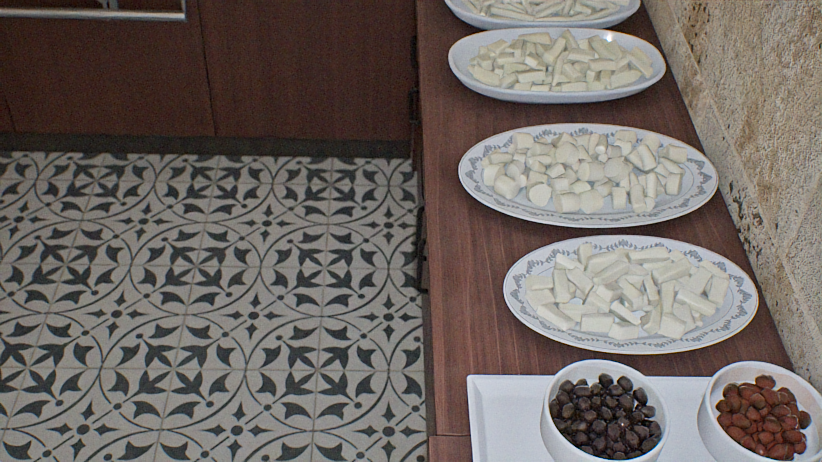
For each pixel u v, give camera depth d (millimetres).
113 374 2056
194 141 2604
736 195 1301
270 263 2332
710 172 1334
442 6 1704
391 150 2641
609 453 953
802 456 988
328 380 2068
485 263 1211
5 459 1886
